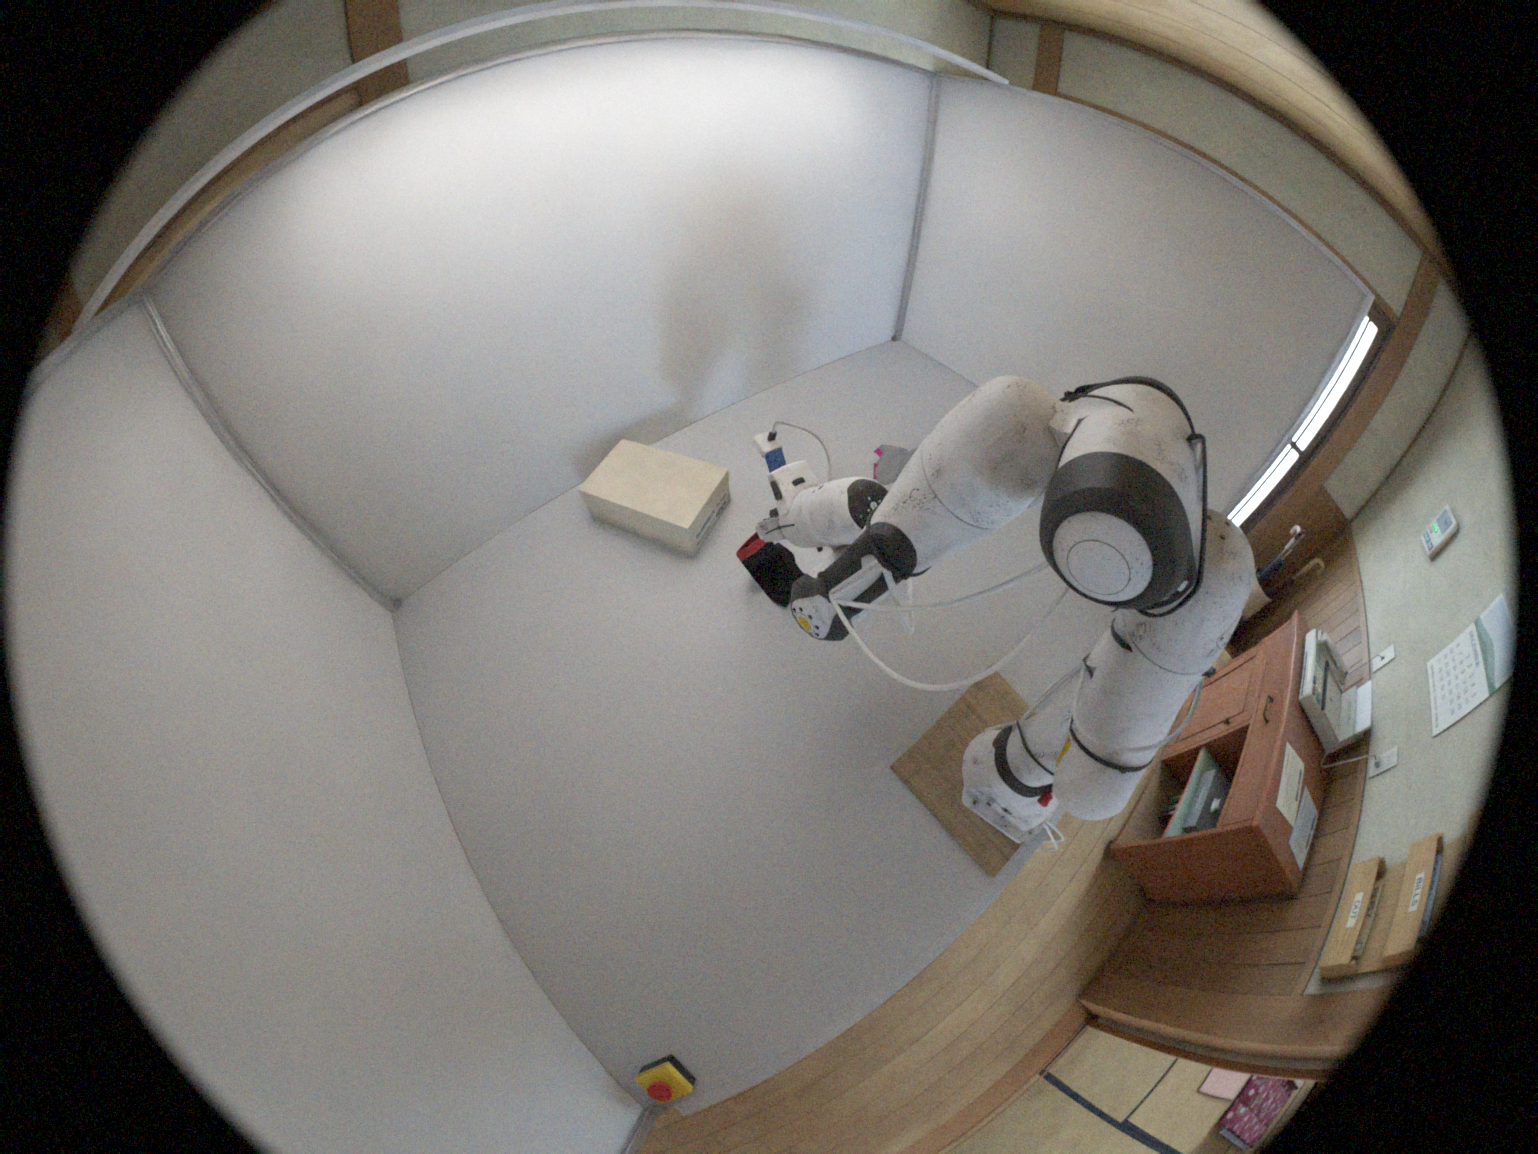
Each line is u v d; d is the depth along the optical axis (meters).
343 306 0.427
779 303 1.067
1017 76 1.017
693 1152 0.590
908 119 0.746
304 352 0.418
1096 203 0.615
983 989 0.931
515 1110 0.204
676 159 0.615
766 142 0.670
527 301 0.677
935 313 1.277
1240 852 0.550
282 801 0.277
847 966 0.535
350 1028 0.137
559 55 0.321
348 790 0.422
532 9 0.157
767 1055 0.444
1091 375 0.949
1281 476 1.187
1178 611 0.226
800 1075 0.809
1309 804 0.444
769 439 0.664
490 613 0.893
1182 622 0.226
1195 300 0.558
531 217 0.555
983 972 0.968
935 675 0.808
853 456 1.122
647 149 0.568
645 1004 0.496
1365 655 0.481
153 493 0.171
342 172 0.258
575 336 0.801
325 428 0.535
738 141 0.641
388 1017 0.196
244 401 0.364
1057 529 0.229
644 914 0.588
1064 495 0.217
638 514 0.910
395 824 0.484
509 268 0.604
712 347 1.052
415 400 0.651
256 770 0.257
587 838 0.656
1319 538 1.025
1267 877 0.445
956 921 0.564
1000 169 0.750
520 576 0.944
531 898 0.587
